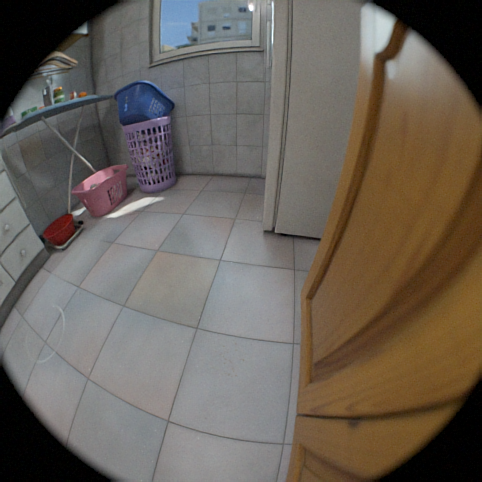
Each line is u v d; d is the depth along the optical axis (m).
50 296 0.575
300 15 0.277
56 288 0.616
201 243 0.881
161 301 0.638
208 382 0.438
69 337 0.462
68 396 0.297
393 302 0.131
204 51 0.881
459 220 0.066
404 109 0.104
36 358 0.343
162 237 0.912
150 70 0.945
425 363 0.068
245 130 1.245
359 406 0.118
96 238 0.904
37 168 0.764
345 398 0.148
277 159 0.656
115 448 0.225
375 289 0.161
